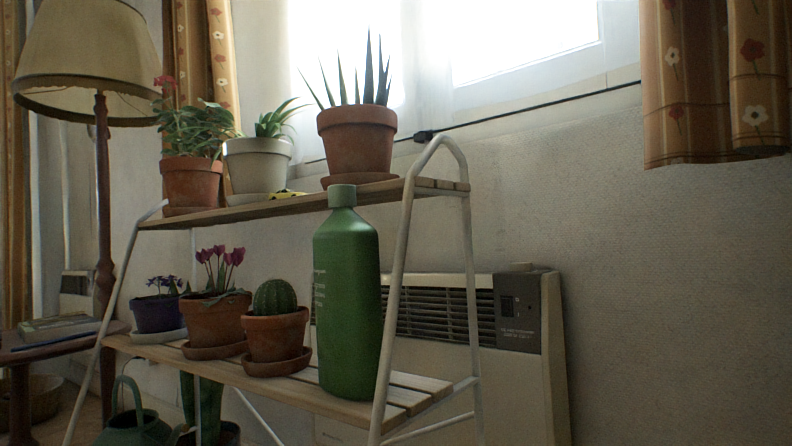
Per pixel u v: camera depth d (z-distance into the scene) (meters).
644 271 0.662
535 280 0.675
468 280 0.549
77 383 2.441
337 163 0.563
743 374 0.588
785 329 0.562
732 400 0.596
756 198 0.579
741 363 0.590
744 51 0.397
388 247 0.991
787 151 0.454
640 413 0.667
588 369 0.714
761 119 0.395
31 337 0.891
